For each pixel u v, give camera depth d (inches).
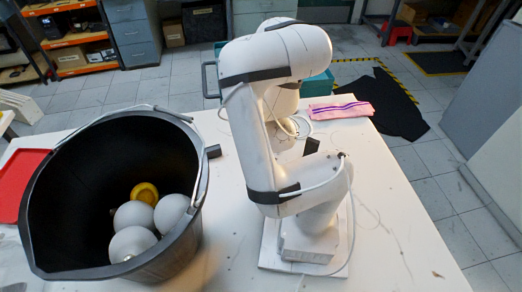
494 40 56.10
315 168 15.31
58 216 17.27
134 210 21.28
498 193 55.74
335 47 110.63
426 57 107.47
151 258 12.98
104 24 84.20
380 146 31.77
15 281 20.65
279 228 24.02
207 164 17.15
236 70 13.04
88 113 82.72
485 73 59.80
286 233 20.93
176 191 26.11
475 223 55.98
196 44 112.13
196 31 108.21
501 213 55.05
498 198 55.84
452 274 21.21
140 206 21.86
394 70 99.60
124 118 20.43
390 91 88.86
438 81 95.47
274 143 22.07
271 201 14.12
